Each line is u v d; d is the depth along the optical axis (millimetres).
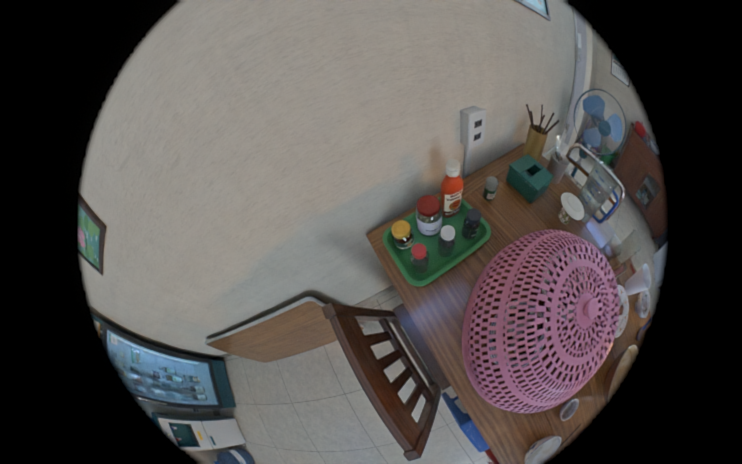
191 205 269
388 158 436
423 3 158
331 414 759
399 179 503
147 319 338
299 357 1060
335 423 709
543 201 443
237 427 596
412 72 288
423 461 394
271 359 1029
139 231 192
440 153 493
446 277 440
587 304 137
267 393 893
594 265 170
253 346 813
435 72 299
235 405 769
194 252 342
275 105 243
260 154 293
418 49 248
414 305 426
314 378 947
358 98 298
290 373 991
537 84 389
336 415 751
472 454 323
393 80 292
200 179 251
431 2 155
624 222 557
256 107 228
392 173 477
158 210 214
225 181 288
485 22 192
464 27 210
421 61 272
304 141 319
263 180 334
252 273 510
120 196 111
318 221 486
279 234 455
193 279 394
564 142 1359
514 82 365
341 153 375
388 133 384
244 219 371
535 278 231
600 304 124
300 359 1049
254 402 834
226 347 742
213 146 229
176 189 225
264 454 434
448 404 555
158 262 276
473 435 279
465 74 318
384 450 519
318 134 322
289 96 243
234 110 209
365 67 254
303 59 203
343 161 391
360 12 162
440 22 199
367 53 233
